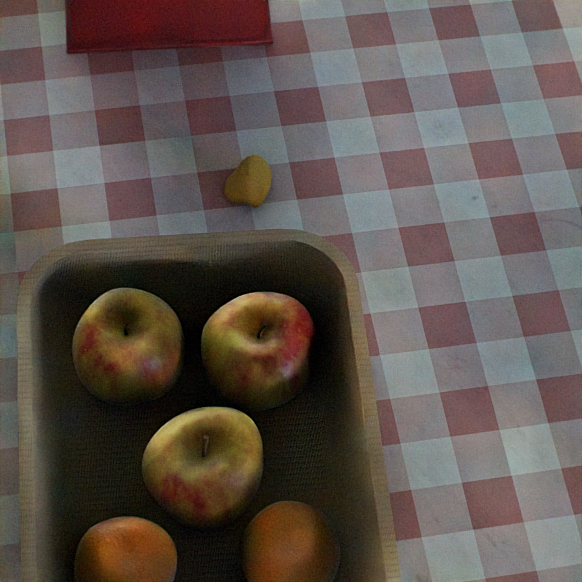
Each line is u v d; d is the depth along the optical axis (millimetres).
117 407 1005
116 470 982
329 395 1007
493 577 962
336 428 990
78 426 997
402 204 1106
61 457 979
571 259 1088
